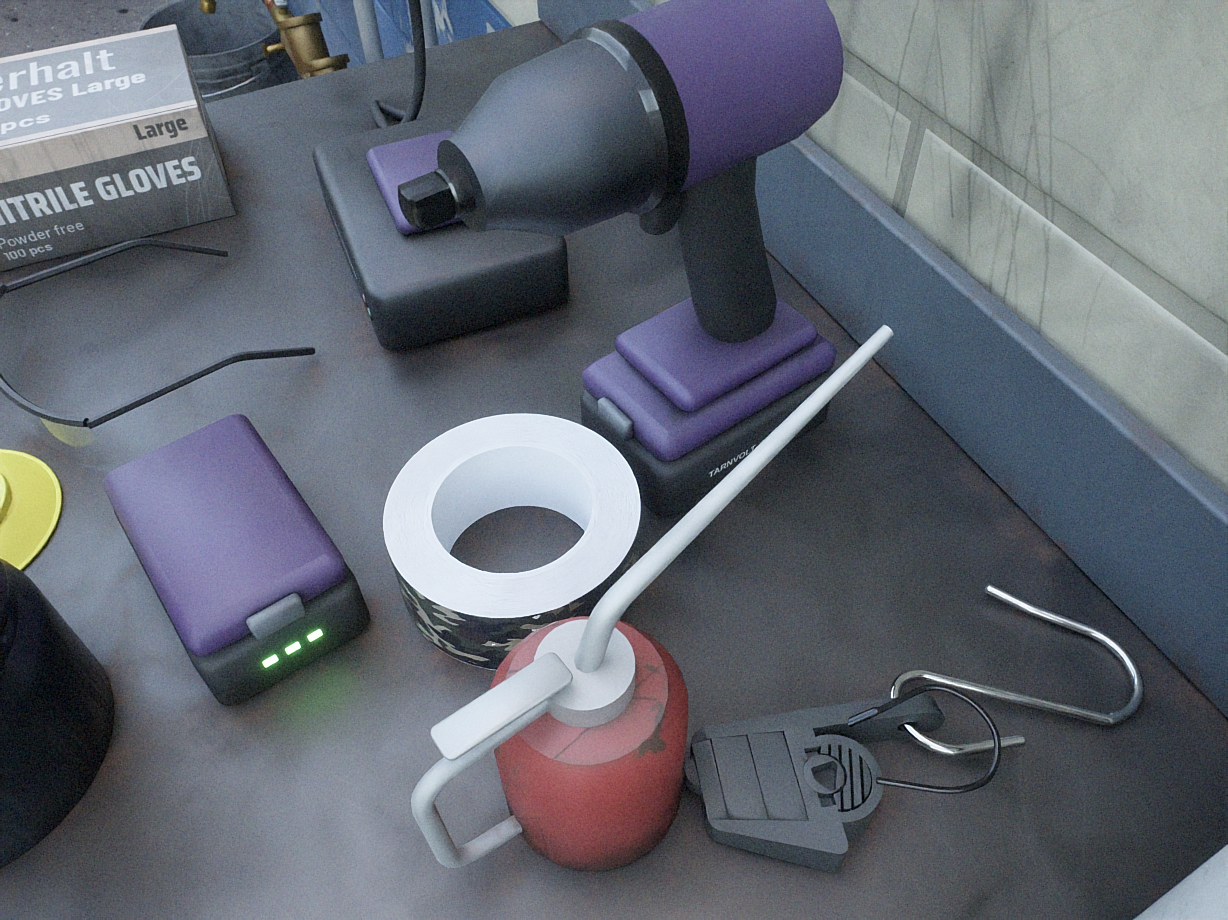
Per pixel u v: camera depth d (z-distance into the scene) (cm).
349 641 47.8
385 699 45.8
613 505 46.8
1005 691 44.2
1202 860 40.3
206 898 40.2
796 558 50.4
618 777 34.7
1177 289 41.0
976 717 44.6
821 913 39.3
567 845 38.4
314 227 69.6
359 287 62.1
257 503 45.9
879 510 52.3
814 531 51.5
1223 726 44.0
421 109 79.6
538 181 34.4
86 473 55.2
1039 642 47.0
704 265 45.6
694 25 36.1
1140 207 41.0
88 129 62.7
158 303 64.6
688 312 51.7
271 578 43.1
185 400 58.7
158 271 66.8
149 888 40.5
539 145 33.9
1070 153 43.3
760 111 37.5
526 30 87.9
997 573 49.6
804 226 61.1
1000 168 47.6
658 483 50.1
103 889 40.5
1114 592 47.7
